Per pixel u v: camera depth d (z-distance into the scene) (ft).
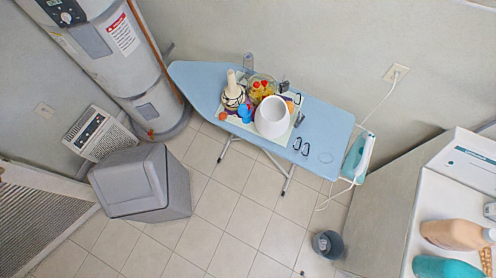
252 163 6.855
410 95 3.727
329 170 3.822
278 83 4.413
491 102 3.191
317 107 4.231
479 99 3.235
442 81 3.271
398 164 4.554
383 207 4.467
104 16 3.624
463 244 2.772
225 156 6.934
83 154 5.337
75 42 3.752
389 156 5.434
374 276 3.844
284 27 3.811
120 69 4.488
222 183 6.654
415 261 3.163
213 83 4.422
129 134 6.488
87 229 6.231
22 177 4.045
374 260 4.036
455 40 2.767
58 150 5.710
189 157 6.928
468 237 2.710
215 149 7.012
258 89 4.282
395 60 3.348
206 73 4.503
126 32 4.096
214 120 4.150
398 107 4.059
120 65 4.419
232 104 3.937
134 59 4.543
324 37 3.605
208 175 6.736
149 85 5.275
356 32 3.281
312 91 4.828
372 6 2.891
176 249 6.051
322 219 6.294
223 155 6.945
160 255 6.002
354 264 4.702
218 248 6.057
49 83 4.936
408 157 4.284
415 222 3.418
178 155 6.952
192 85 4.409
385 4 2.802
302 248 6.045
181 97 7.155
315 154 3.920
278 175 6.726
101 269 5.893
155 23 5.469
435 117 3.852
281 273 5.845
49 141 5.412
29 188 4.310
